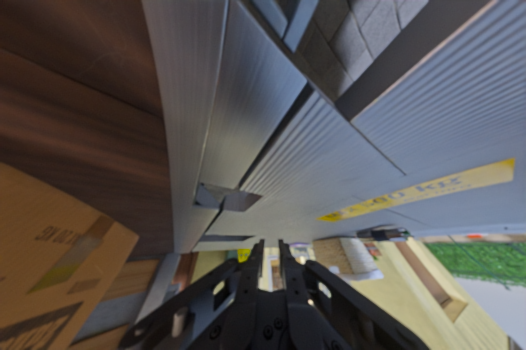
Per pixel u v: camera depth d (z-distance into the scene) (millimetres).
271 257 3094
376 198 264
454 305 3960
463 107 109
